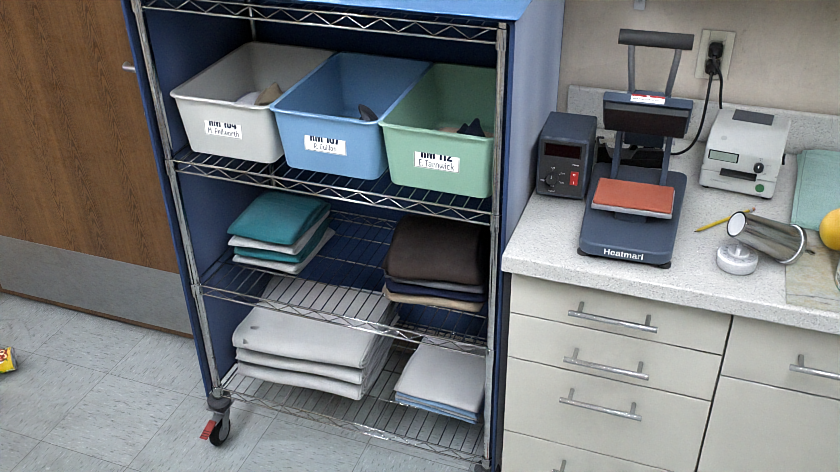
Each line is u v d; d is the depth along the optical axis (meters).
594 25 1.918
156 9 1.690
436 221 2.110
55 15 2.239
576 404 1.684
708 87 1.796
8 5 2.280
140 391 2.563
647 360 1.617
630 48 1.436
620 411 1.660
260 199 2.210
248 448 2.353
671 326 1.556
